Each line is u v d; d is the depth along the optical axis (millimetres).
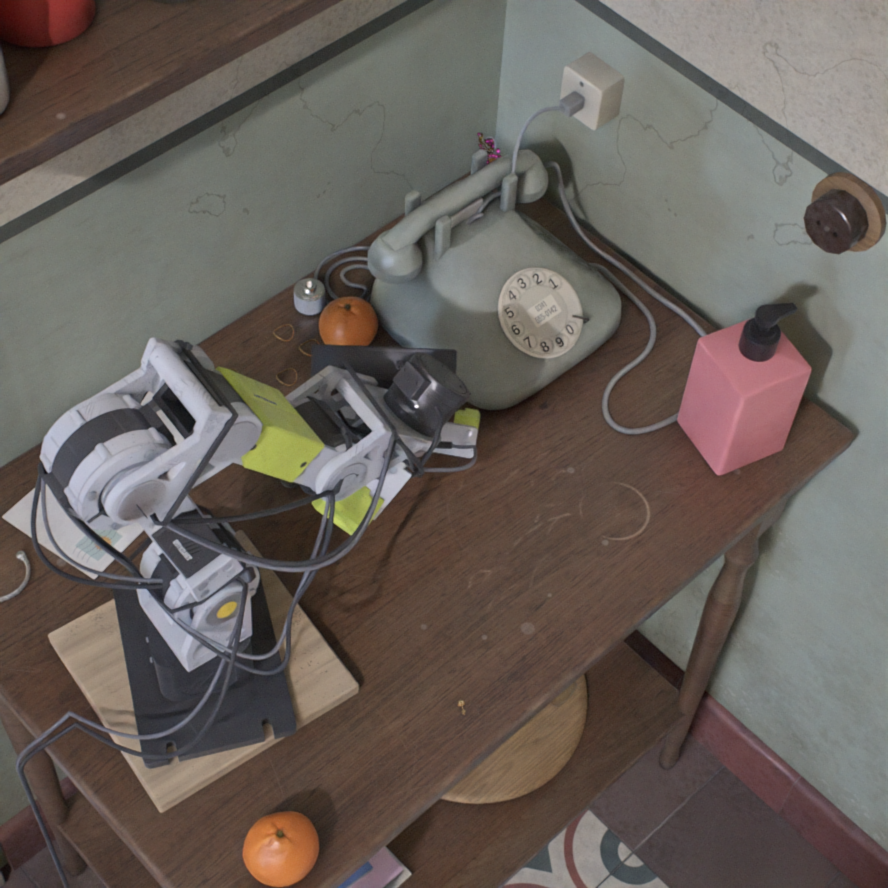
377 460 1226
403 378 1253
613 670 2060
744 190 1517
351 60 1508
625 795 2142
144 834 1283
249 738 1310
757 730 2082
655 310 1641
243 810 1299
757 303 1595
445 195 1528
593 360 1598
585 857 2087
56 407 1520
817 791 2050
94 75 1071
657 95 1536
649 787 2150
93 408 1063
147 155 1388
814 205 1408
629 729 2011
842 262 1472
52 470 1068
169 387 1100
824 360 1567
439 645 1397
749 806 2141
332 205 1635
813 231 1427
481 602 1425
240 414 1074
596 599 1432
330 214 1643
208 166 1456
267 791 1309
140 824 1288
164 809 1291
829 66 1353
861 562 1707
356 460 1206
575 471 1515
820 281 1508
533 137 1725
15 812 1978
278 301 1625
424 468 1272
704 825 2122
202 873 1266
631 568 1454
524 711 1363
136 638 1360
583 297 1576
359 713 1354
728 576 1761
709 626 1844
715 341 1450
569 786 1961
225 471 1496
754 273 1573
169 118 1379
